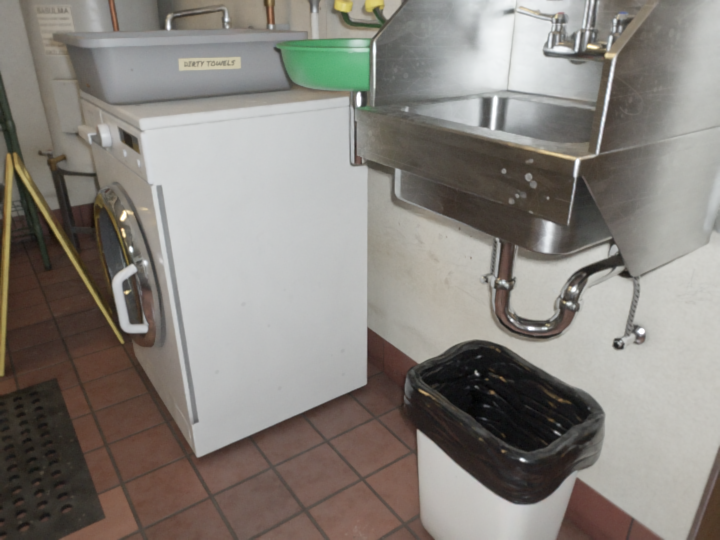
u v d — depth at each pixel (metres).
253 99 1.215
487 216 0.735
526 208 0.639
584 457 0.893
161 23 2.545
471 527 1.012
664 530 1.010
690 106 0.653
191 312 1.201
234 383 1.334
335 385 1.535
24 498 1.246
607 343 1.012
